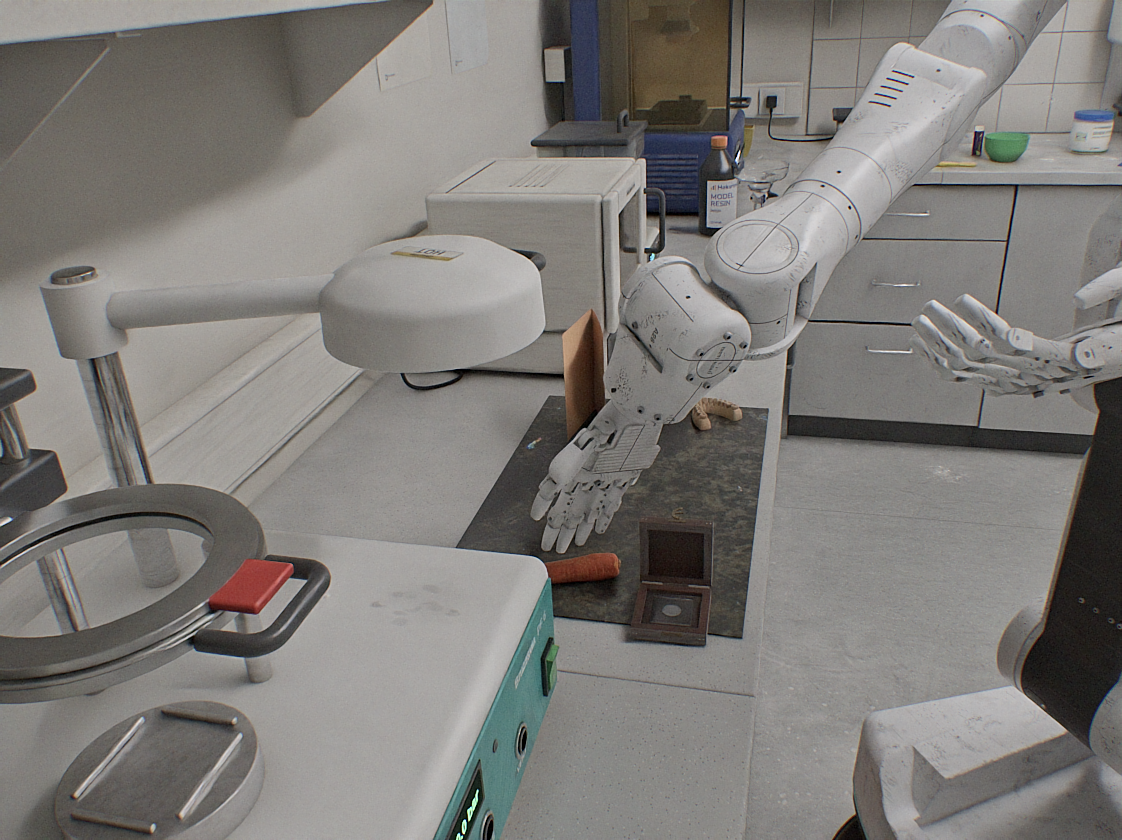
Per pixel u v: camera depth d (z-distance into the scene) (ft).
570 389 3.989
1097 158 8.731
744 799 2.296
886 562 8.132
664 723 2.536
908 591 7.752
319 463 3.987
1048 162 8.675
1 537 1.613
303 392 3.805
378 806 1.715
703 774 2.371
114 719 1.952
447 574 2.364
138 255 3.013
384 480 3.826
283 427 3.672
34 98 2.012
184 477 3.090
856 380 9.664
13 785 1.802
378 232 4.701
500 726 2.053
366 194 4.546
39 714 1.976
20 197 2.546
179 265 3.215
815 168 2.701
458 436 4.156
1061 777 4.741
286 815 1.707
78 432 2.808
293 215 3.910
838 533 8.572
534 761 2.436
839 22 9.988
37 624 2.258
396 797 1.732
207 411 3.189
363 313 1.967
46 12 1.531
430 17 5.162
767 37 10.250
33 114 2.030
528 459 3.910
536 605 2.312
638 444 2.723
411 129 5.011
